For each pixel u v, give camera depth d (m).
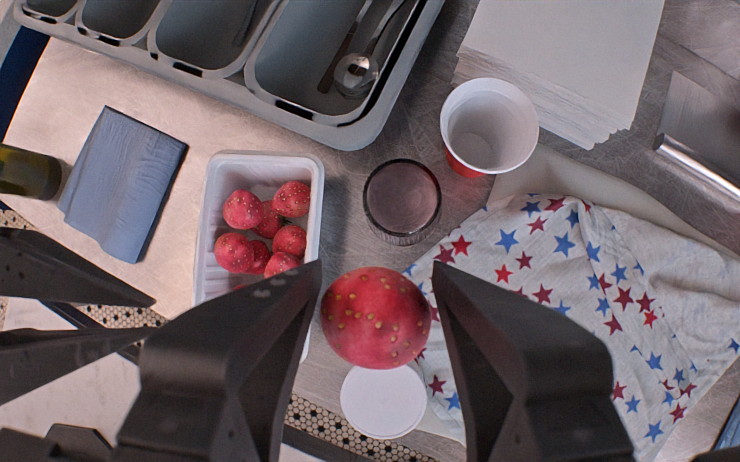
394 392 0.320
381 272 0.131
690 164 0.364
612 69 0.306
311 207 0.342
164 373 0.069
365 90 0.391
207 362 0.070
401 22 0.417
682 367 0.364
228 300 0.096
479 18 0.321
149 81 0.455
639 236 0.371
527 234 0.394
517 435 0.070
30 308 0.495
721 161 0.376
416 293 0.128
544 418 0.065
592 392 0.067
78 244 0.452
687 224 0.378
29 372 0.097
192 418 0.065
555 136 0.401
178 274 0.434
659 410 0.367
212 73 0.343
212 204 0.362
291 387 0.113
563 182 0.396
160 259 0.437
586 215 0.366
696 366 0.364
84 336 0.114
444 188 0.410
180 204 0.439
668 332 0.369
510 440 0.073
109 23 0.408
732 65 0.364
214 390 0.069
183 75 0.346
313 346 0.413
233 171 0.383
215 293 0.375
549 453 0.059
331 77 0.419
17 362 0.096
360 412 0.322
